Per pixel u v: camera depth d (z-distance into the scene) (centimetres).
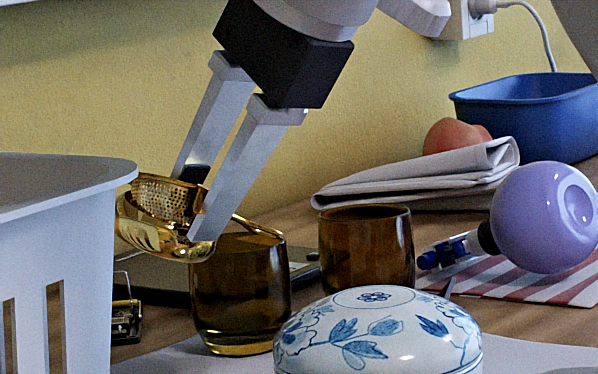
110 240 84.1
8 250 77.3
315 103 90.0
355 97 188.8
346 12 86.1
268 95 88.8
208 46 166.2
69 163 87.9
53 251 79.9
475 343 97.8
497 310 130.9
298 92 88.4
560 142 183.5
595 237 134.1
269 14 86.6
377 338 95.3
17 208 76.0
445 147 176.3
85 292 82.4
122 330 131.0
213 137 95.0
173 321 135.3
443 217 165.9
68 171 88.0
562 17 52.0
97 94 153.0
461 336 97.0
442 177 165.5
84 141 151.9
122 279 143.5
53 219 79.6
